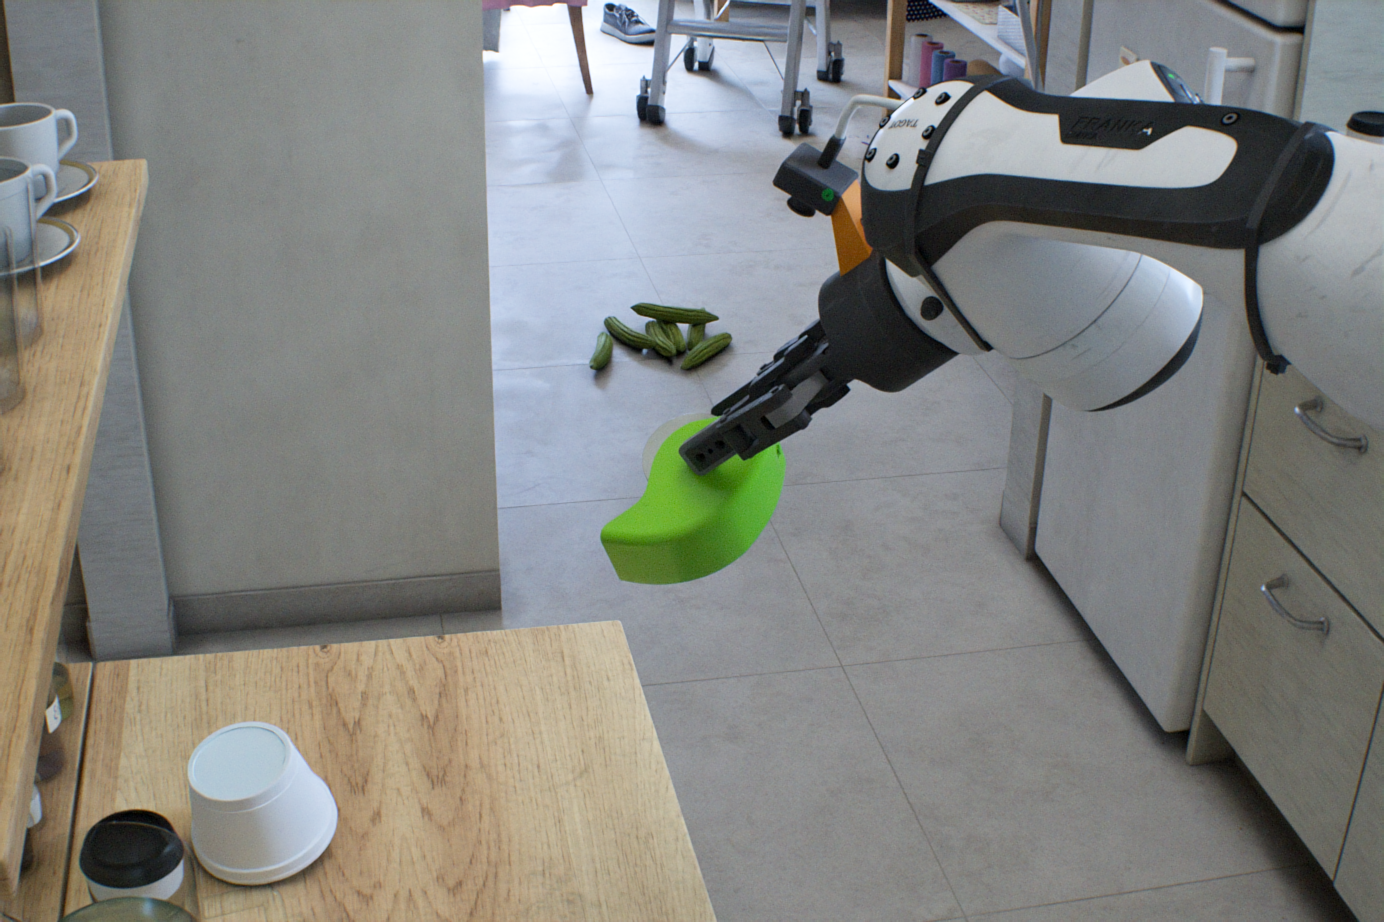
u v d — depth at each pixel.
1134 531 2.676
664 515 1.055
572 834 1.304
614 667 1.498
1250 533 2.389
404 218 2.656
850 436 3.567
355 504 2.854
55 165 1.207
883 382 0.990
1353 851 2.167
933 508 3.311
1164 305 0.828
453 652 1.513
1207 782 2.583
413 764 1.374
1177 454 2.514
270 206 2.607
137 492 2.706
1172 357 0.837
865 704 2.756
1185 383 2.471
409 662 1.498
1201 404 2.429
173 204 2.577
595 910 1.231
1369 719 2.116
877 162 0.815
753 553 3.158
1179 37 2.392
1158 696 2.631
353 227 2.647
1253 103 2.211
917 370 0.985
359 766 1.370
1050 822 2.502
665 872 1.268
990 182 0.761
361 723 1.419
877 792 2.562
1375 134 2.057
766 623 2.958
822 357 0.990
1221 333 2.354
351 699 1.448
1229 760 2.630
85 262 1.117
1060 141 0.741
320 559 2.886
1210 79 2.196
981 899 2.358
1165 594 2.585
